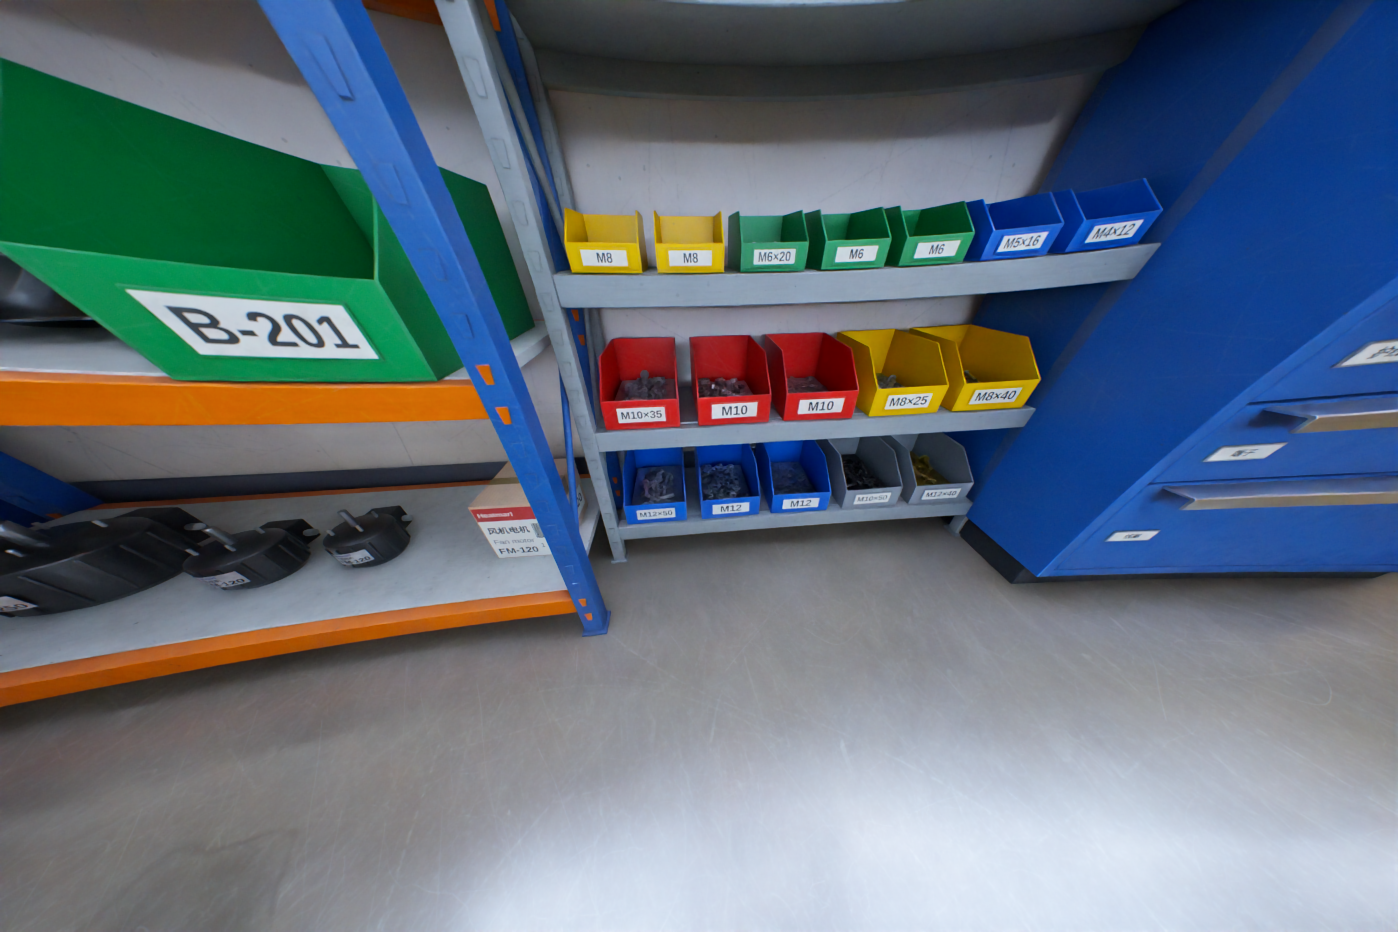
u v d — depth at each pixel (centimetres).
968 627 70.7
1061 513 67.7
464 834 48.2
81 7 54.5
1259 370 48.2
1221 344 50.4
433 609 62.2
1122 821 50.3
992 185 71.2
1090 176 63.1
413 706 60.3
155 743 60.1
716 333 81.4
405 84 56.9
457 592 64.7
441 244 30.3
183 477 91.0
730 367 81.6
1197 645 70.2
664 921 42.2
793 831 47.2
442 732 57.1
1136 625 72.7
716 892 43.5
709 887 43.8
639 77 53.7
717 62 53.1
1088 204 60.5
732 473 91.9
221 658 60.1
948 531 93.6
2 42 56.3
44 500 85.0
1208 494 57.1
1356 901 48.4
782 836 46.8
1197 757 56.6
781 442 96.3
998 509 79.7
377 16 53.9
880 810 49.0
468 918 43.3
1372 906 48.4
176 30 55.0
